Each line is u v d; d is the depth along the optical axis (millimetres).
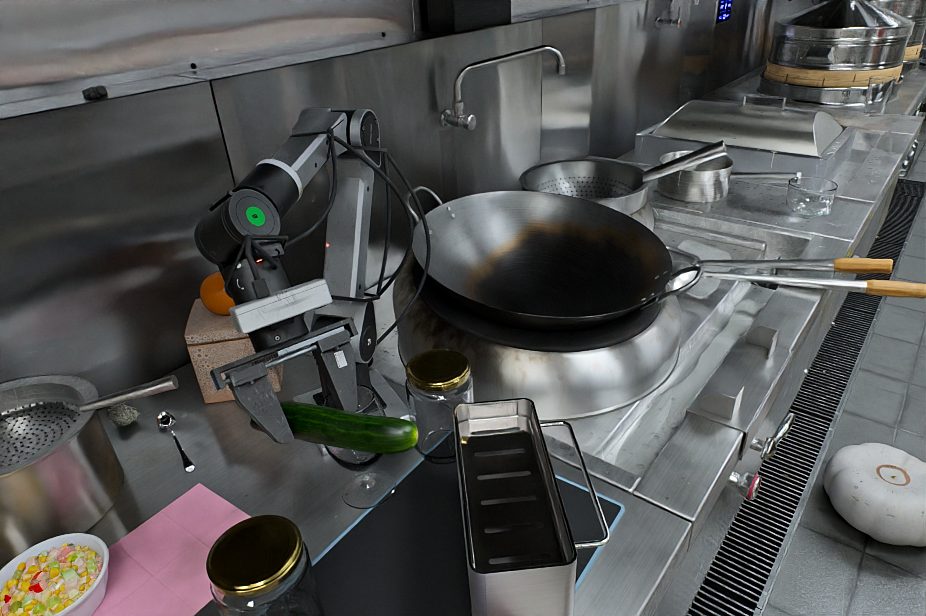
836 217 1548
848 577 1571
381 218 1384
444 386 775
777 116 1977
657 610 850
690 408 932
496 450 746
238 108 1040
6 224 824
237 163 1067
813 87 2581
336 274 868
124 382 1016
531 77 1694
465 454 742
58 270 890
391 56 1274
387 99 1298
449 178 1535
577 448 724
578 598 671
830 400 2173
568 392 964
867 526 1623
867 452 1728
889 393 2193
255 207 622
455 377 784
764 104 2634
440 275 1136
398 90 1316
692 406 936
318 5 1238
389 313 1312
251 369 605
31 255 858
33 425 805
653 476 820
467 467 723
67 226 883
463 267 1217
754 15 3075
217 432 932
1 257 830
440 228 1221
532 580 579
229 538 579
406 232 1465
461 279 1187
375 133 829
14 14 861
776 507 1774
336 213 865
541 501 674
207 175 1030
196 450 899
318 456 878
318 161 742
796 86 2624
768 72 2780
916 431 2020
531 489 689
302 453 885
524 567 573
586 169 1628
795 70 2623
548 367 960
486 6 1489
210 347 944
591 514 765
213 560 558
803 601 1519
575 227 1298
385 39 1373
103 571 672
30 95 902
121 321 984
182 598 690
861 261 1234
